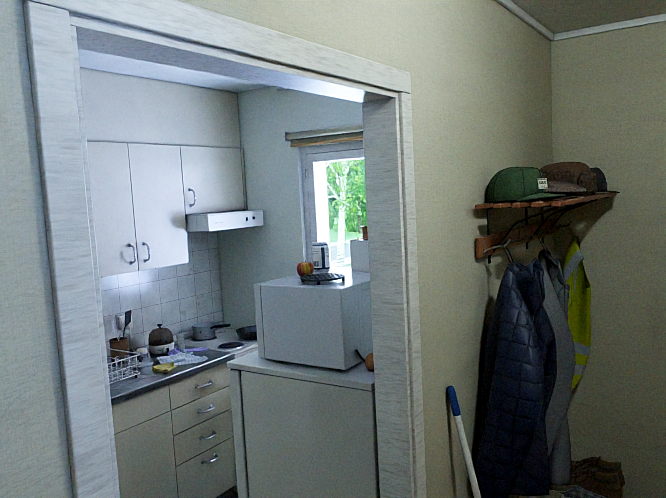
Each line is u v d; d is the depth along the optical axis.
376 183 1.600
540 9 2.423
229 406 3.504
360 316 1.924
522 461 1.878
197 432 3.294
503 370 1.884
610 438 2.915
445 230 1.825
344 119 3.535
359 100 1.558
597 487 2.692
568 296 2.343
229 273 4.192
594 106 2.784
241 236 4.090
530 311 1.977
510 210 2.364
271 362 2.030
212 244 4.170
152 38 0.892
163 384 3.062
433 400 1.766
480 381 2.102
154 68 3.123
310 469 1.915
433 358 1.763
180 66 1.056
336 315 1.845
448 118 1.833
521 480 2.007
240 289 4.152
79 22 0.792
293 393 1.918
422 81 1.675
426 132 1.702
